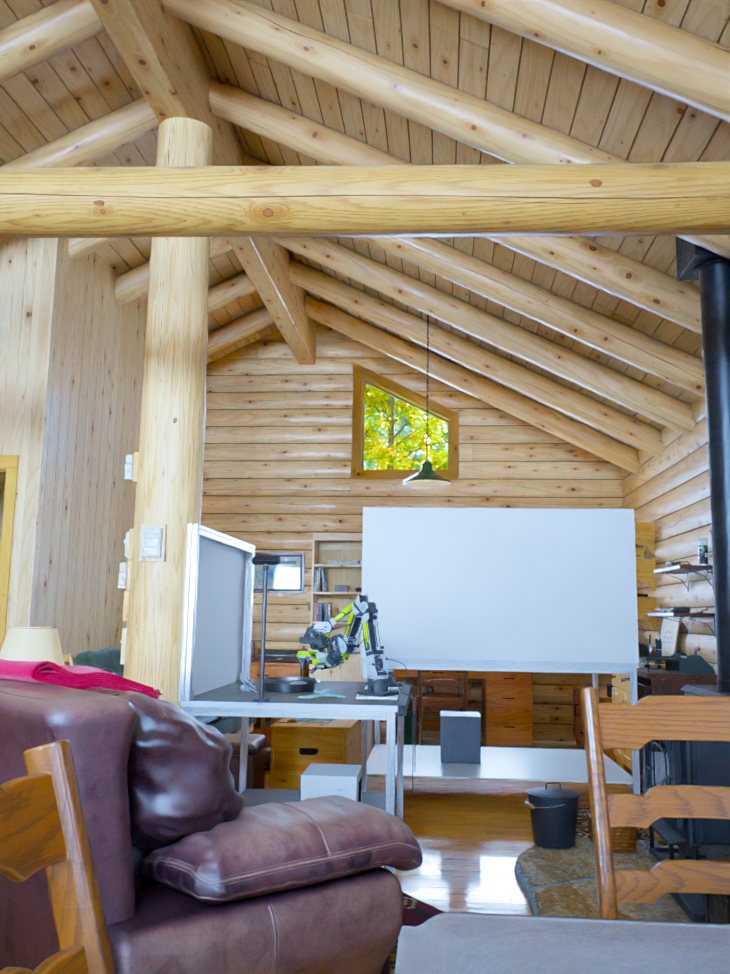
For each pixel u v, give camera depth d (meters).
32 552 5.279
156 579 4.107
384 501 8.642
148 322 4.355
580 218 2.748
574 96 3.533
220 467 8.830
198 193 2.817
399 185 2.762
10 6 4.025
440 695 7.634
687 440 6.158
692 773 3.297
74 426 5.844
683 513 6.279
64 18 4.051
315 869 2.027
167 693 4.036
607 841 1.529
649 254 4.434
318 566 8.315
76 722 1.815
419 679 7.488
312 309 8.204
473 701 8.293
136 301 7.013
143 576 4.119
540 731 8.183
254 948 1.900
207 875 1.897
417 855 2.240
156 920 1.835
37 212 2.877
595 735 1.604
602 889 1.503
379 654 3.960
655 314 5.048
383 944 2.161
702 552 5.534
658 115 3.391
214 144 4.989
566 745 8.063
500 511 5.346
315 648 4.364
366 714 3.585
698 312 4.449
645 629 7.537
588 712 1.623
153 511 4.164
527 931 1.167
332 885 2.094
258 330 8.305
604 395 6.212
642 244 4.374
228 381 8.963
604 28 2.893
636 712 1.638
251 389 8.940
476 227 2.803
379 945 2.151
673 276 4.525
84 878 0.845
